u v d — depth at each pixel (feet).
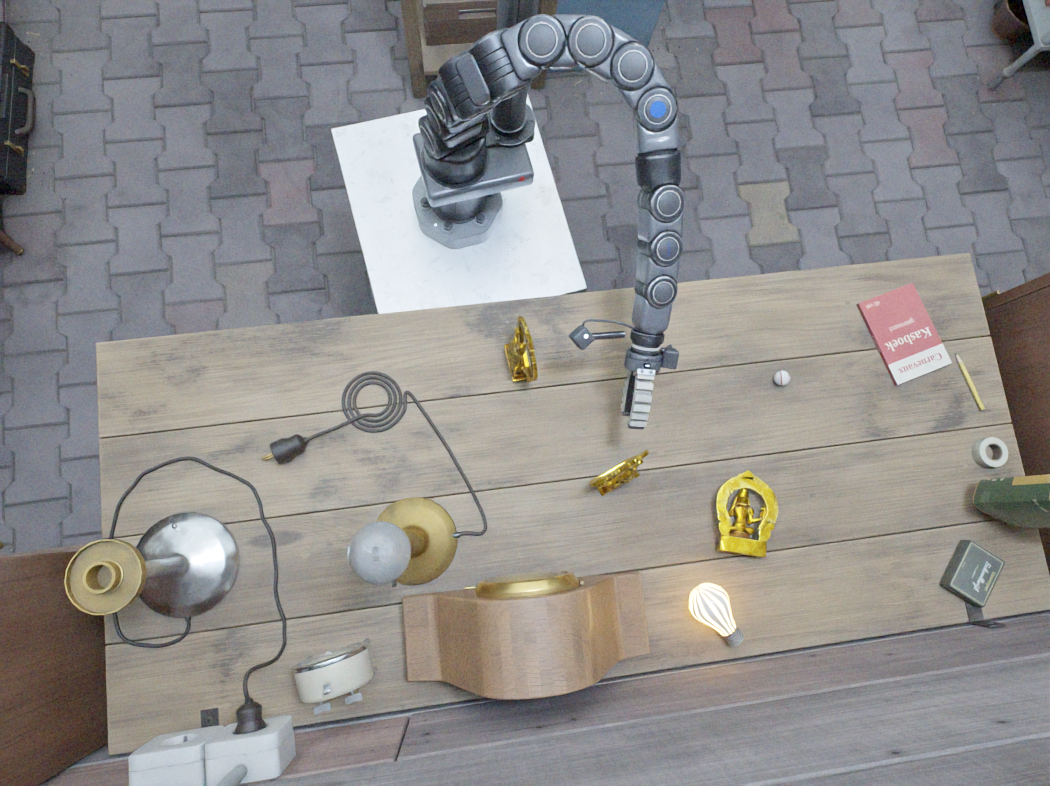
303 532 3.353
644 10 6.157
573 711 2.908
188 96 6.555
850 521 3.552
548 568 3.405
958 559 3.490
